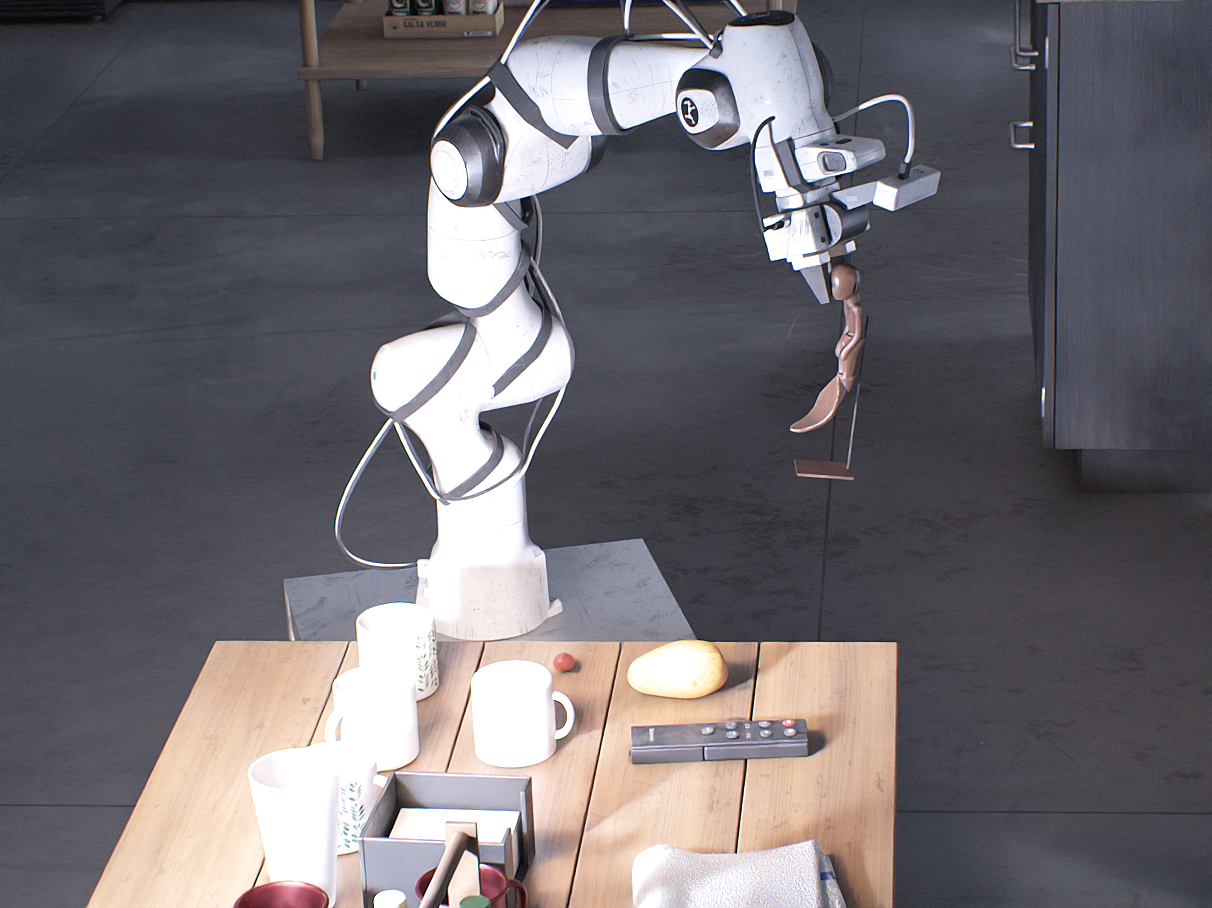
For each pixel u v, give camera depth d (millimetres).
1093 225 5848
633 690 3592
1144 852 4740
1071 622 5505
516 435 6440
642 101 3501
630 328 7023
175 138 8609
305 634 3979
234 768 3449
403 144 8469
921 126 8442
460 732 3510
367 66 8251
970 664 5365
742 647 3687
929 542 5853
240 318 7187
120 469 6348
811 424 3356
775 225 3240
